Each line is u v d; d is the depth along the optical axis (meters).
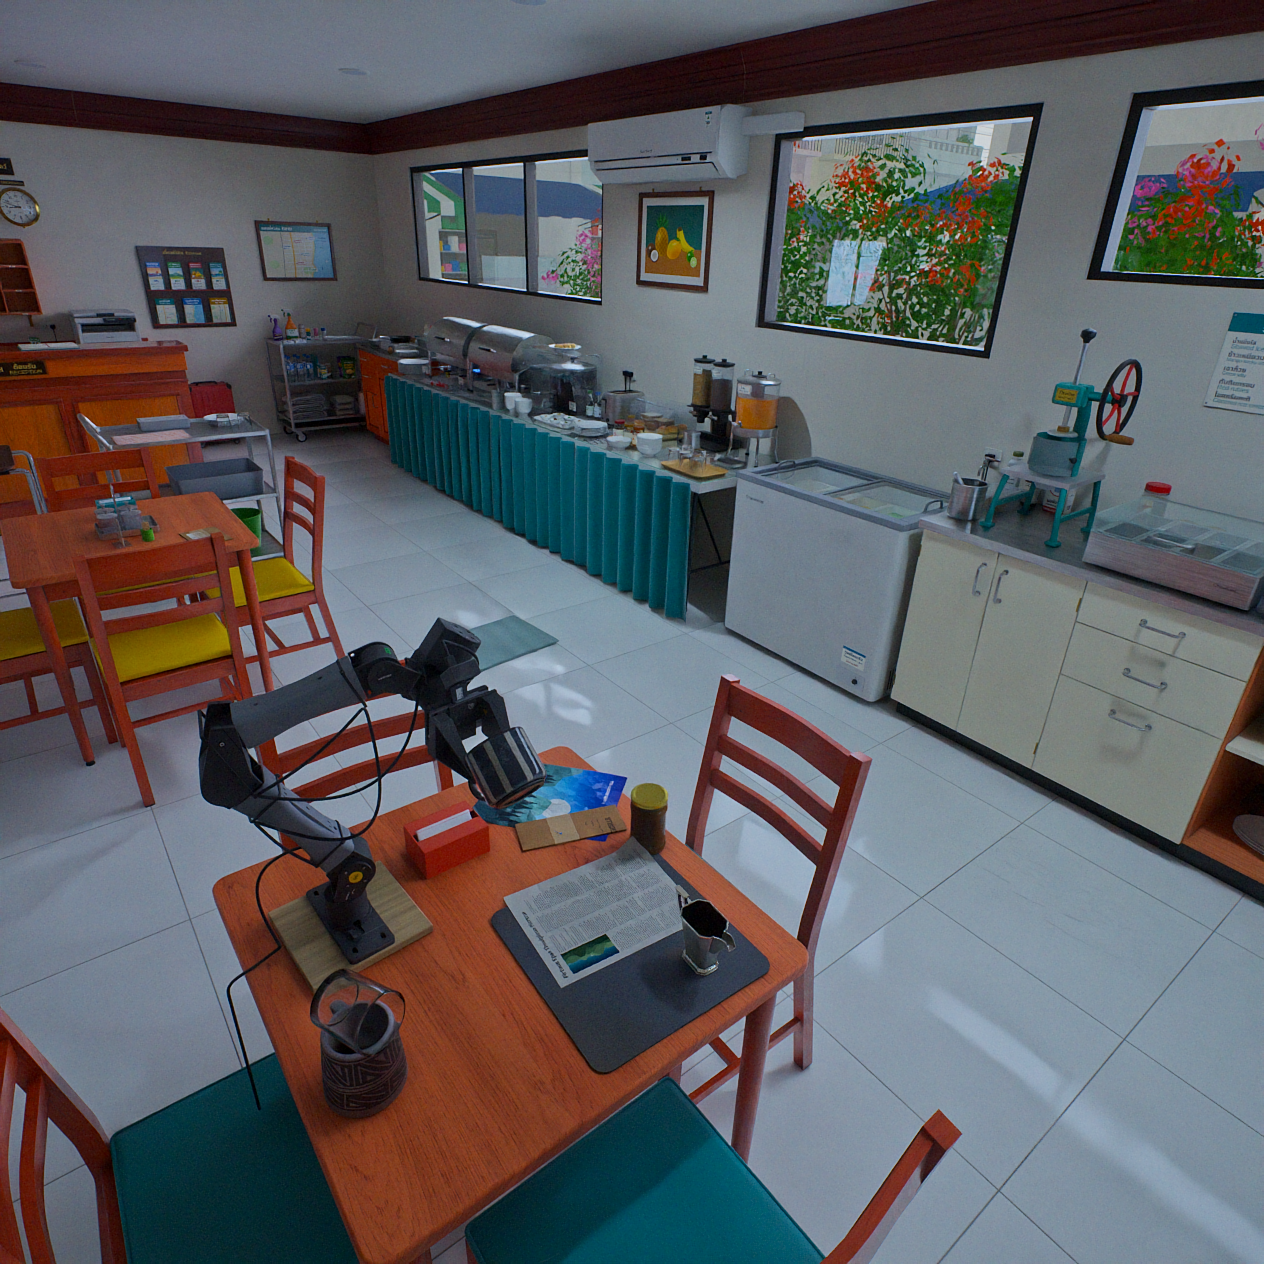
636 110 4.512
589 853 1.502
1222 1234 1.632
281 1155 1.278
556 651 3.835
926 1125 0.902
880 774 3.024
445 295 6.893
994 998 2.131
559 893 1.402
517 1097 1.071
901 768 3.063
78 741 2.856
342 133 7.104
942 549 2.998
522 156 5.547
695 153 4.069
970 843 2.687
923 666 3.194
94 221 6.302
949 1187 1.697
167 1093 1.823
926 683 3.202
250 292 7.135
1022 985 2.172
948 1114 1.840
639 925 1.343
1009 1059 1.971
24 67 5.067
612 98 4.634
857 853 2.625
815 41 3.504
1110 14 2.660
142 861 2.482
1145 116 2.715
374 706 3.336
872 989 2.144
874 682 3.385
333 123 7.004
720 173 3.983
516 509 5.181
